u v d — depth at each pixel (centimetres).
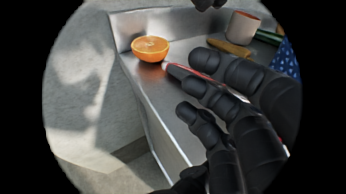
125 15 19.1
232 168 5.1
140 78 19.4
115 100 34.5
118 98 34.7
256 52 30.1
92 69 24.2
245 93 5.3
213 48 28.5
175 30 27.2
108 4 17.5
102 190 70.2
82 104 28.5
